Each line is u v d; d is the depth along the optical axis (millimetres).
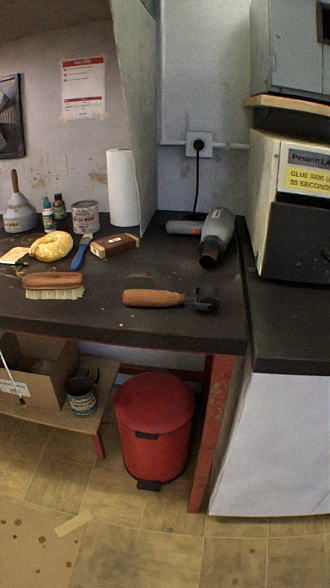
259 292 660
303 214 583
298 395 590
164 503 1109
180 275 720
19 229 970
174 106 930
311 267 638
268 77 534
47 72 845
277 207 587
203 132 933
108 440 1365
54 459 1268
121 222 967
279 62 489
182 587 810
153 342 572
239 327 566
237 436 685
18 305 630
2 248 876
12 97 900
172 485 1178
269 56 503
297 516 1004
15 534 947
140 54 656
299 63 480
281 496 838
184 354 1472
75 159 1005
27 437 1354
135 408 1020
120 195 921
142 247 845
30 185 1077
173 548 946
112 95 873
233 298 642
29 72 847
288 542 916
